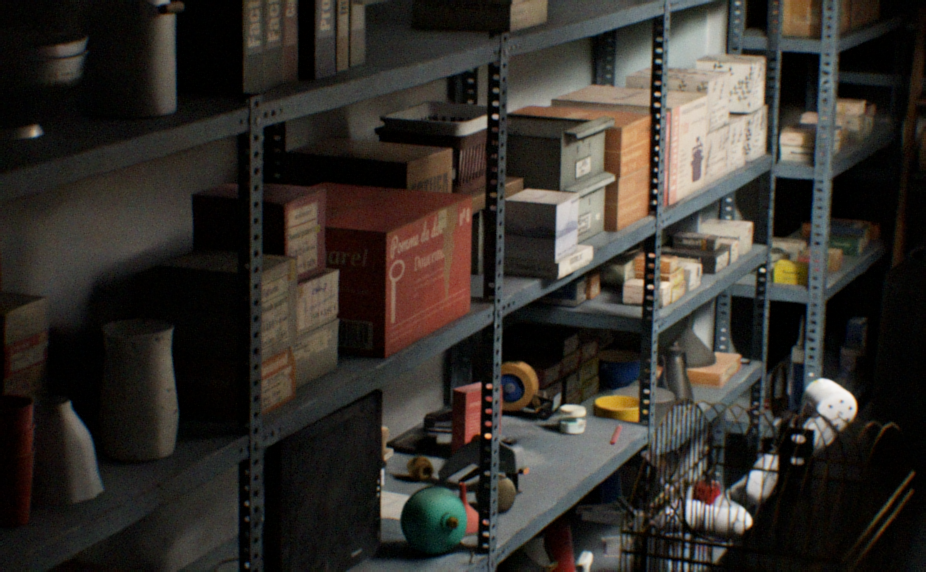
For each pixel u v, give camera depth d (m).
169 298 3.649
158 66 3.314
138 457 3.400
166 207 4.311
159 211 4.289
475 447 4.952
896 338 2.666
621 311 5.532
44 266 3.945
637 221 5.309
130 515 3.238
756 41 6.463
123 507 3.218
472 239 4.698
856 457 2.754
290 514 4.077
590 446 5.310
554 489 4.987
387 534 4.670
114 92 3.302
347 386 3.869
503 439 4.933
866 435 2.848
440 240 4.216
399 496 4.910
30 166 2.919
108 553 4.239
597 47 6.396
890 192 7.364
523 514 4.814
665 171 5.473
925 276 2.547
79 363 3.958
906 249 7.799
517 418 5.528
